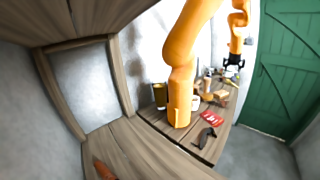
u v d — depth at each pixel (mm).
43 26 77
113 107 408
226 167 666
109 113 400
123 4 113
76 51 240
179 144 286
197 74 922
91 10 101
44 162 83
